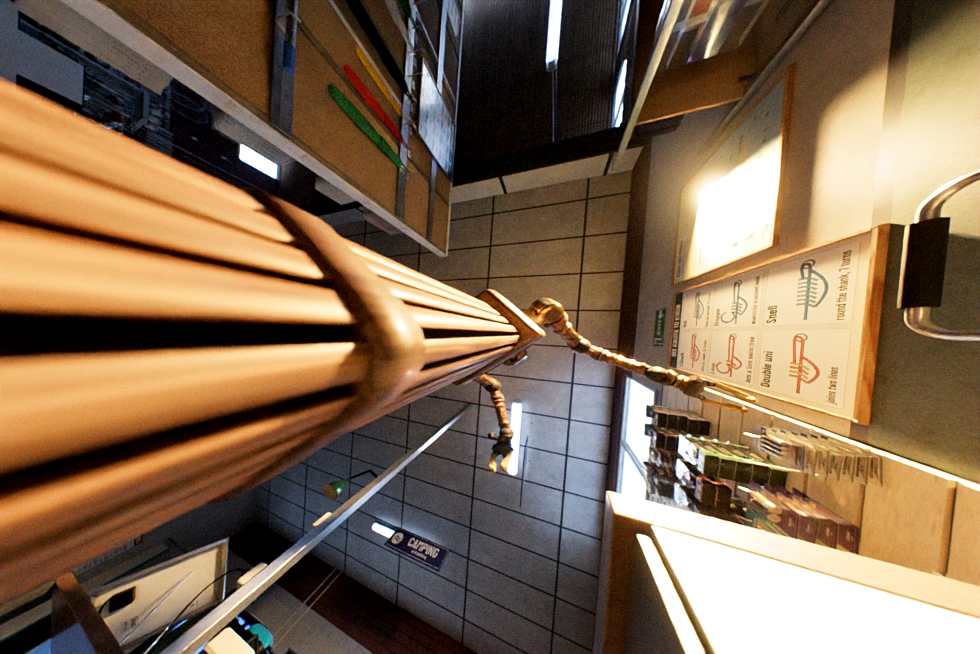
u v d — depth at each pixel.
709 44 0.708
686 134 1.258
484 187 2.609
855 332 0.482
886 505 0.408
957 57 0.385
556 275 2.492
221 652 0.822
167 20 0.528
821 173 0.577
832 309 0.525
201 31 0.577
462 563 2.880
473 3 4.665
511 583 2.651
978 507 0.322
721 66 0.838
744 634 0.154
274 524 4.303
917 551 0.371
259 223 0.096
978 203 0.355
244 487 0.128
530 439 2.584
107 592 0.792
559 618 2.458
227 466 0.075
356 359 0.088
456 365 0.206
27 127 0.055
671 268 1.309
